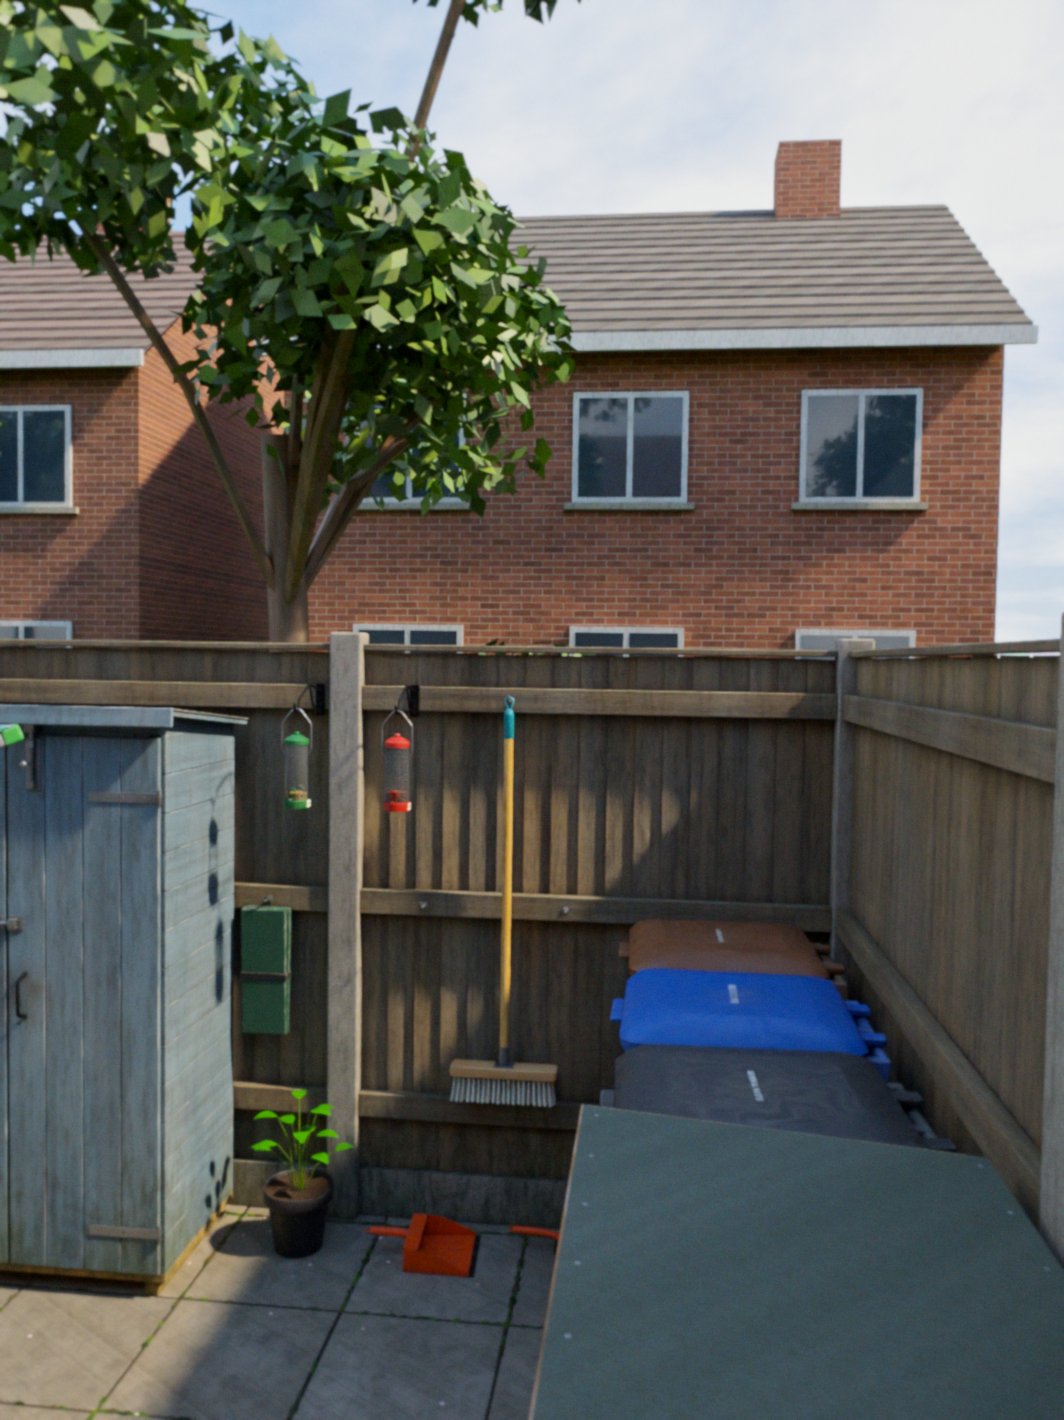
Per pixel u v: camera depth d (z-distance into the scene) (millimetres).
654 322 11316
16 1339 2823
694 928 3078
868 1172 1554
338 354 6607
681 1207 1407
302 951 3488
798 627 11285
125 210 6728
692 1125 1661
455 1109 3405
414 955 3449
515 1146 3437
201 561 14046
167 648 3493
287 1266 3179
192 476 13724
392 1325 2906
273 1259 3215
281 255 5613
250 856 3493
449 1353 2792
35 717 2900
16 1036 2998
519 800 3390
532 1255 3258
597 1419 1002
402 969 3450
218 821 3298
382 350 7624
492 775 3396
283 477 7630
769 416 11231
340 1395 2628
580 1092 3400
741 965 2770
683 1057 2070
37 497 12409
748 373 11236
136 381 12271
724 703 3263
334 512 7896
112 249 7536
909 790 2530
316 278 5713
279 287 5943
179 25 4752
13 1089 3006
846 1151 1617
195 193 5349
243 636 15528
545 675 3364
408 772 3151
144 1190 2975
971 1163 1613
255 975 3397
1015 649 1735
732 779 3312
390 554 11727
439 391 7627
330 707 3386
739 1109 1832
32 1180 3010
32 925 2980
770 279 12198
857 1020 2519
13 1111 3008
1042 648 1614
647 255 13129
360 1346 2815
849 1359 1123
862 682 3118
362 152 5624
